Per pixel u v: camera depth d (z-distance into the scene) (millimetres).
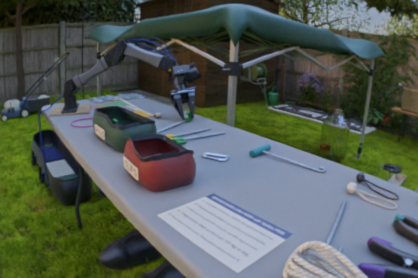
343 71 4973
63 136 1001
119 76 6505
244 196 644
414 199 608
